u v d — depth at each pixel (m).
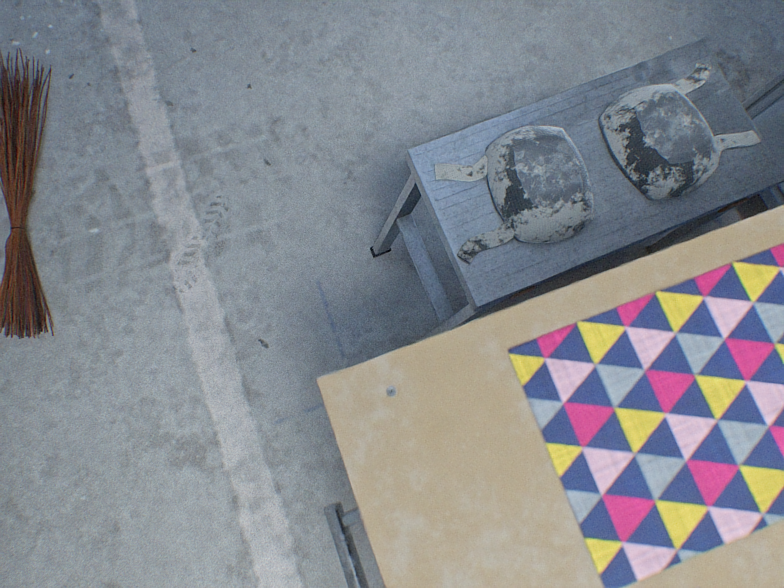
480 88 1.474
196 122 1.443
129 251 1.361
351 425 0.411
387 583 0.387
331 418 0.412
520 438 0.410
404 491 0.401
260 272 1.352
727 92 0.915
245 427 1.267
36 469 1.241
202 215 1.384
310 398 1.284
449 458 0.407
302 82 1.473
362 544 1.212
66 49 1.490
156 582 1.190
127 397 1.280
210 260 1.358
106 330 1.315
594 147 0.890
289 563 1.202
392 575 0.388
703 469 0.405
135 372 1.293
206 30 1.507
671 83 0.918
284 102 1.459
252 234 1.374
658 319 0.430
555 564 0.390
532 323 0.430
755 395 0.418
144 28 1.507
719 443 0.409
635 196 0.871
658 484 0.402
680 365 0.422
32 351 1.302
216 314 1.327
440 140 0.890
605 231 0.857
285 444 1.259
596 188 0.874
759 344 0.427
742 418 0.414
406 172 1.416
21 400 1.276
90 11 1.518
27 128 1.435
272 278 1.349
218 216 1.384
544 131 0.843
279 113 1.451
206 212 1.386
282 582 1.193
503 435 0.411
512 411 0.415
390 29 1.513
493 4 1.535
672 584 0.388
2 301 1.262
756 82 1.486
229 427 1.267
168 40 1.499
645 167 0.842
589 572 0.389
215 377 1.293
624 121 0.854
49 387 1.283
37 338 1.309
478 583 0.387
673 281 0.439
